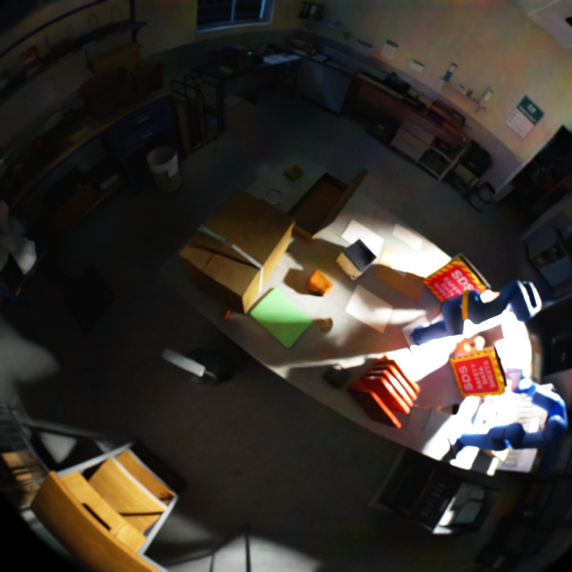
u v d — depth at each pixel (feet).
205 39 6.386
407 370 3.300
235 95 9.586
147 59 5.077
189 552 1.844
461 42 6.590
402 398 2.546
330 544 2.806
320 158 9.288
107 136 5.089
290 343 3.113
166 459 3.309
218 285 2.614
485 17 4.949
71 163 4.841
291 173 4.777
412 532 3.060
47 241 4.048
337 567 2.276
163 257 5.732
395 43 8.384
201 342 4.993
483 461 2.539
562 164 12.542
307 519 3.228
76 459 2.192
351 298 3.708
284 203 4.342
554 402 1.570
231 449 3.910
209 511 2.850
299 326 3.265
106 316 4.489
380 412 2.388
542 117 6.342
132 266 5.341
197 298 3.116
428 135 9.425
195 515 2.670
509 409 3.184
